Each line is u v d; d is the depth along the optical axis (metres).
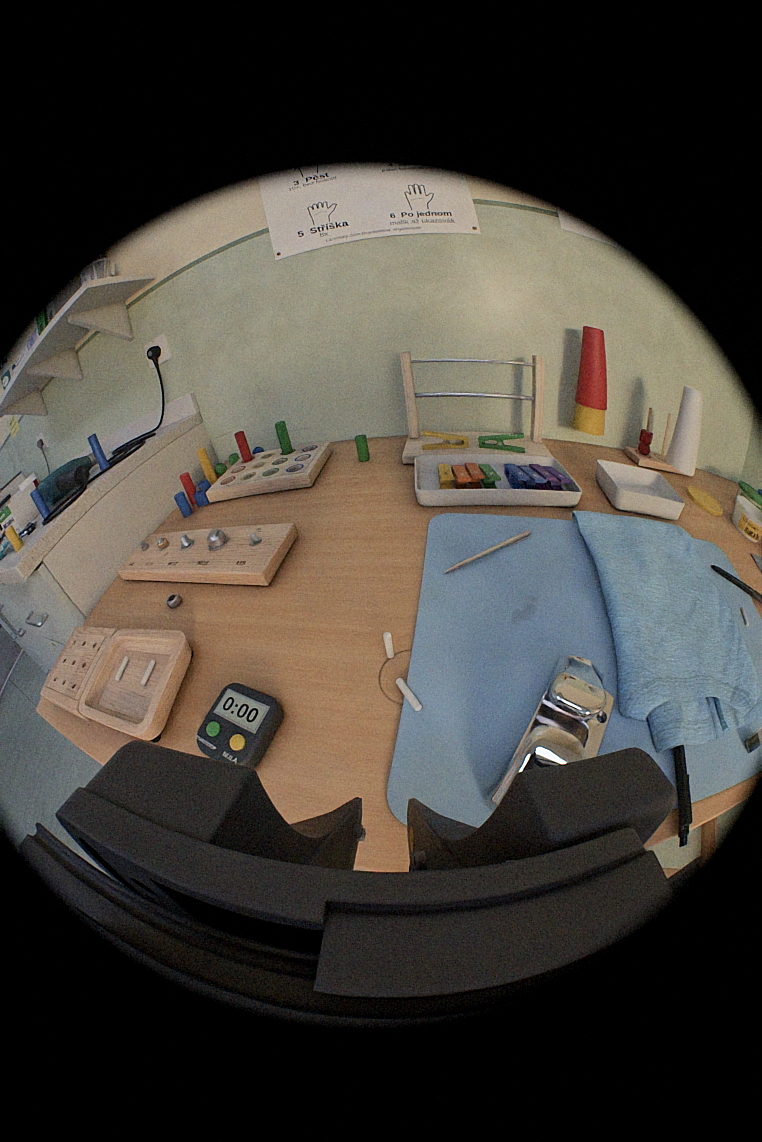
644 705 0.184
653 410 0.453
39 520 0.441
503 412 0.593
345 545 0.410
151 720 0.234
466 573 0.338
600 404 0.426
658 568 0.272
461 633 0.286
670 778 0.143
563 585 0.303
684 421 0.305
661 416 0.453
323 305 0.476
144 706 0.262
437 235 0.318
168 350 0.543
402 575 0.355
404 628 0.305
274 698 0.255
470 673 0.257
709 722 0.151
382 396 0.622
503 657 0.261
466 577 0.334
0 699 1.220
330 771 0.220
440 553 0.367
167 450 0.600
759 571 0.236
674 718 0.163
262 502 0.542
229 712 0.245
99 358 0.529
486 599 0.309
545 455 0.489
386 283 0.425
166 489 0.618
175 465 0.635
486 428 0.631
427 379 0.576
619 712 0.199
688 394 0.266
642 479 0.415
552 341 0.440
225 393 0.647
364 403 0.641
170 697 0.266
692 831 0.411
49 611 0.428
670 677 0.193
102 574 0.467
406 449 0.559
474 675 0.255
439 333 0.494
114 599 0.427
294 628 0.326
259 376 0.611
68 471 0.442
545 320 0.409
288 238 0.344
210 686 0.289
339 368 0.585
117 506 0.488
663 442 0.450
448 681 0.256
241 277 0.417
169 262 0.348
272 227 0.316
